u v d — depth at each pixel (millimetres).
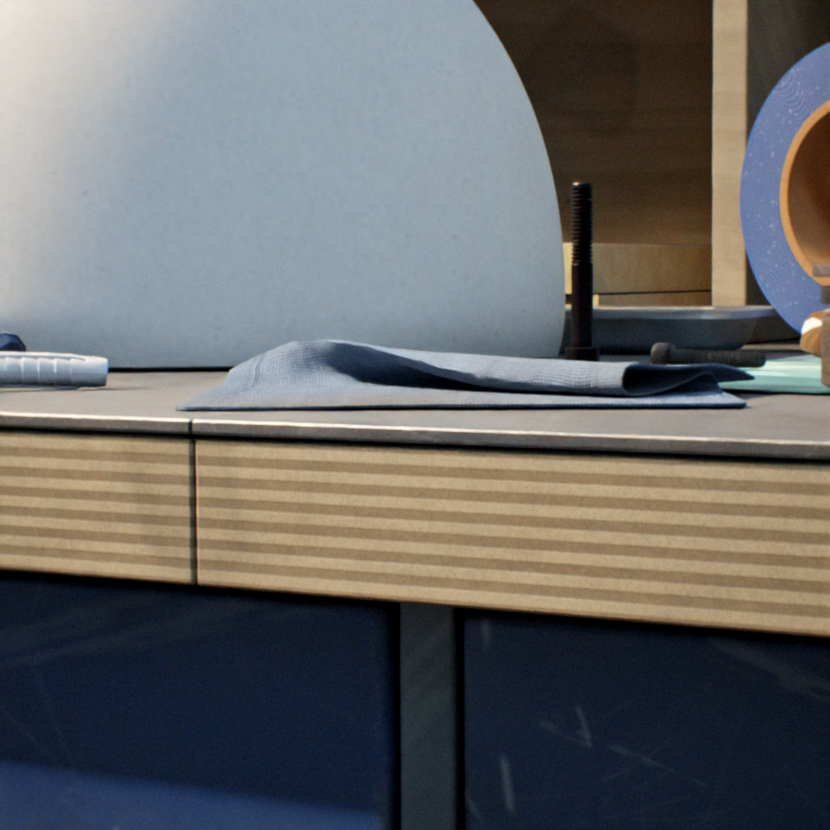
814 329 737
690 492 450
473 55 793
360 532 492
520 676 503
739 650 475
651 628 488
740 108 988
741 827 478
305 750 535
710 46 1200
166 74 749
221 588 551
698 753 482
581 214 715
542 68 1253
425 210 775
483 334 791
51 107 748
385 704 525
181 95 750
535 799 503
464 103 786
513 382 575
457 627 516
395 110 771
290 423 499
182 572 518
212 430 509
